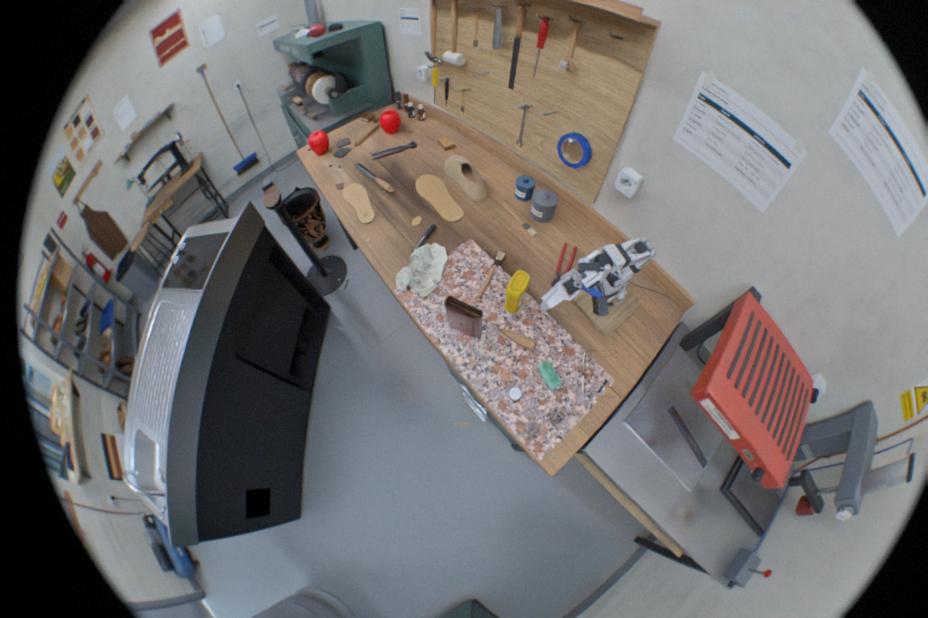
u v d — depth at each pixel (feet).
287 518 3.347
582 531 4.040
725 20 0.824
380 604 3.129
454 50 2.739
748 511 1.764
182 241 2.986
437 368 5.389
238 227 2.781
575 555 3.811
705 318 2.647
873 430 0.679
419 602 3.254
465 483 4.451
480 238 3.090
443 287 2.792
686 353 2.780
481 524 4.109
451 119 3.962
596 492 4.389
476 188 3.205
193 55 2.847
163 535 1.936
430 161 3.699
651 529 2.859
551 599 3.361
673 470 2.171
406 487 4.346
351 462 4.457
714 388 1.430
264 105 6.141
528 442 2.179
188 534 1.212
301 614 2.046
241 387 2.943
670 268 2.732
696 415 2.419
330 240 6.685
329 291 5.972
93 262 2.818
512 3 1.880
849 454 0.821
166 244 5.945
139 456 1.486
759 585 1.064
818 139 0.815
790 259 1.500
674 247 2.545
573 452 2.150
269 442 3.396
